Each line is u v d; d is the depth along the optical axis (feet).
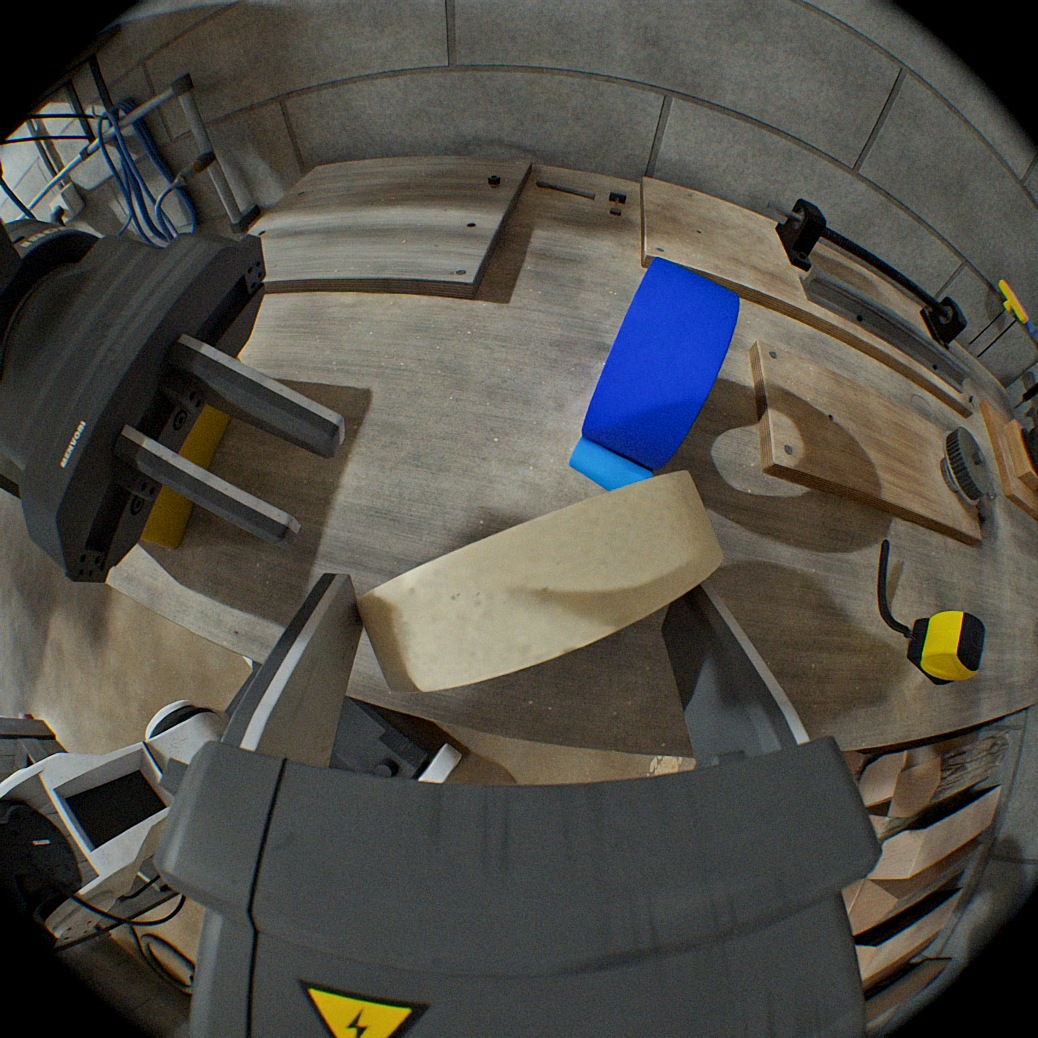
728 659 0.248
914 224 0.852
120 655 3.098
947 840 0.643
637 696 0.706
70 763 0.640
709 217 1.141
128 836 0.629
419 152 1.298
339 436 0.381
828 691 0.700
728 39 0.542
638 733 0.683
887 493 0.800
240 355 0.941
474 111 1.089
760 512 0.831
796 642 0.738
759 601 0.767
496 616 0.248
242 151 1.165
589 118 1.058
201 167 1.023
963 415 1.009
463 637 0.254
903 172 0.669
